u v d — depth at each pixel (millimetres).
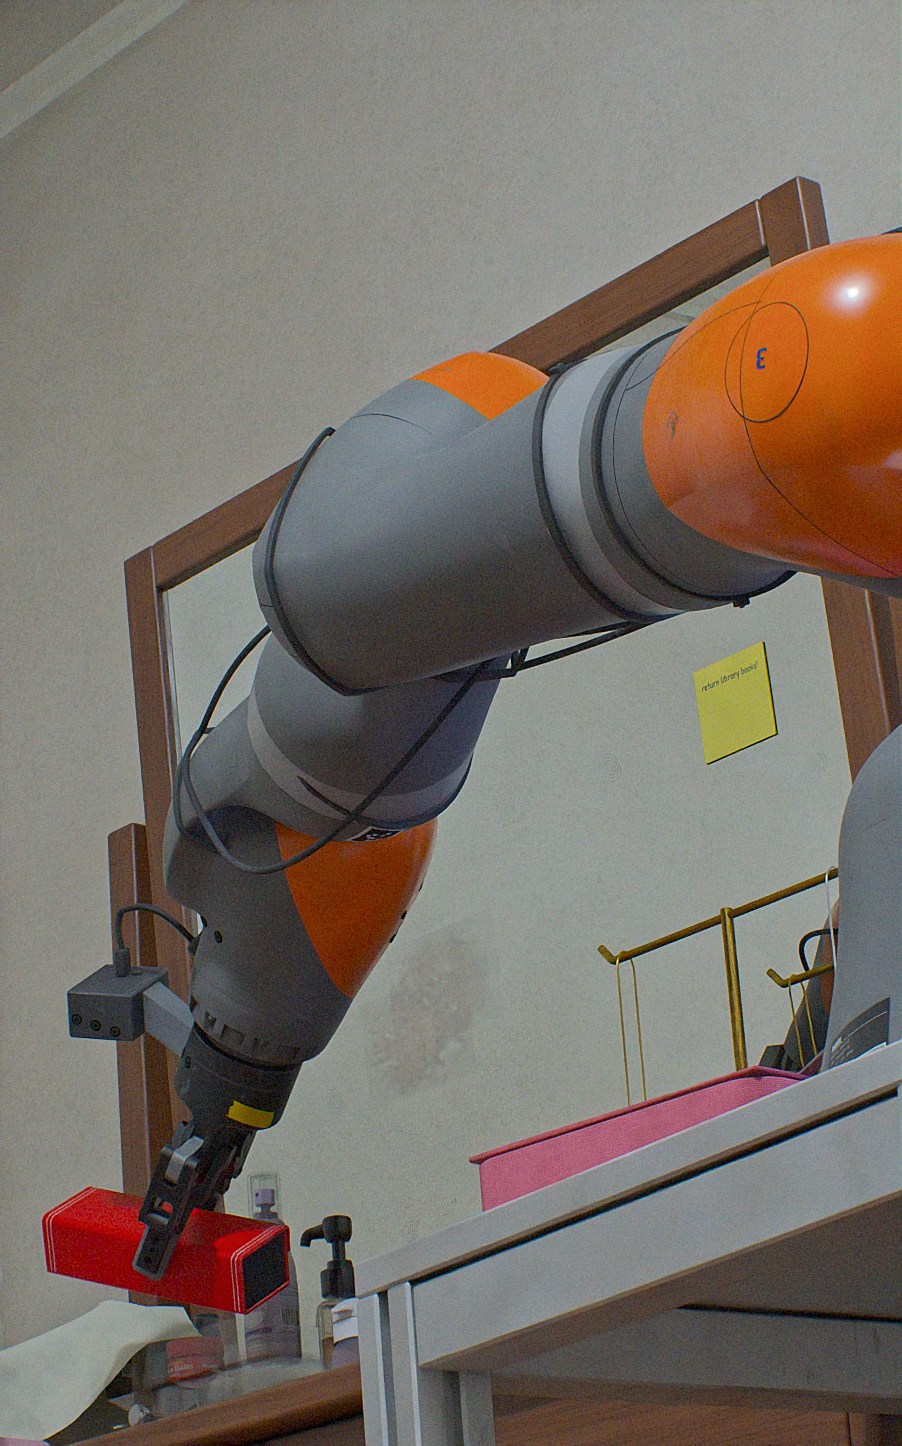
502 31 2949
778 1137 1333
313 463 1962
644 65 2806
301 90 3146
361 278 3027
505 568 1840
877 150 2593
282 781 2139
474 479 1841
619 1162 1403
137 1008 2363
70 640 3248
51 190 3423
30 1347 2573
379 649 1903
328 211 3080
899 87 2588
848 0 2645
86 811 3179
